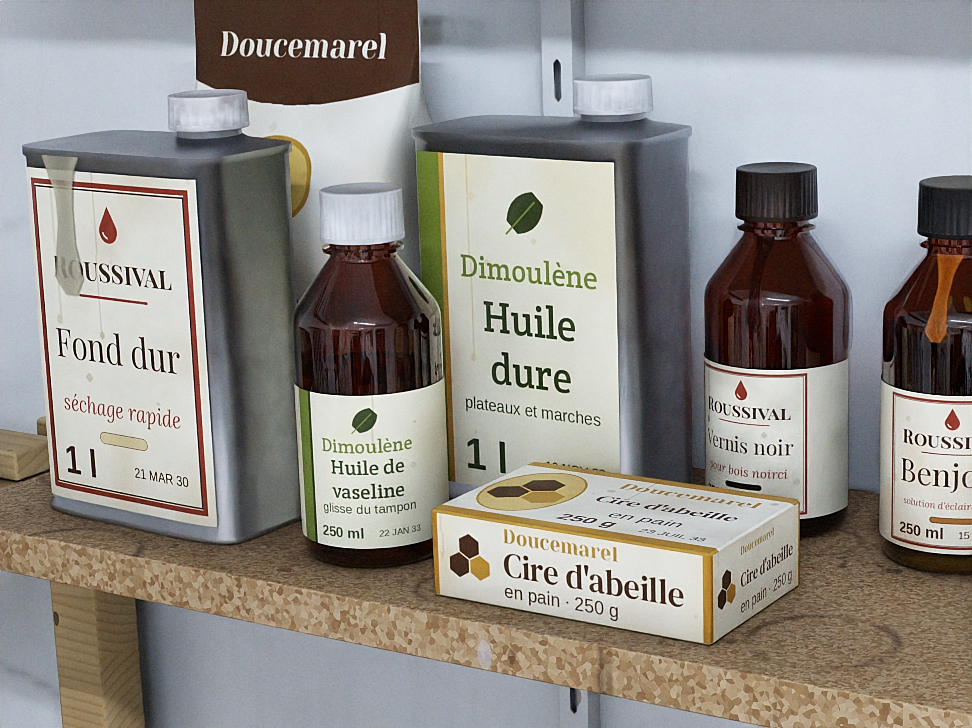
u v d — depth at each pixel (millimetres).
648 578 789
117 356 925
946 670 750
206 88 1029
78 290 931
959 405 826
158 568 899
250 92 1015
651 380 919
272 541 918
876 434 967
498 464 951
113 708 1202
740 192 884
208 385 901
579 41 1002
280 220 916
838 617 806
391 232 862
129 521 942
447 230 941
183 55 1137
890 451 850
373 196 855
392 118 974
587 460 923
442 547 837
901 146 932
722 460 898
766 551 812
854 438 973
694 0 971
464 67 1044
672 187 916
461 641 820
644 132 900
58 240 932
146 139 922
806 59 948
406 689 1145
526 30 1021
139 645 1246
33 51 1195
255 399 915
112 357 927
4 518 963
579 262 905
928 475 837
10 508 978
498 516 824
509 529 818
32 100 1203
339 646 1164
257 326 911
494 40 1032
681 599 783
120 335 921
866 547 884
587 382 915
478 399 950
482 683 1117
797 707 747
